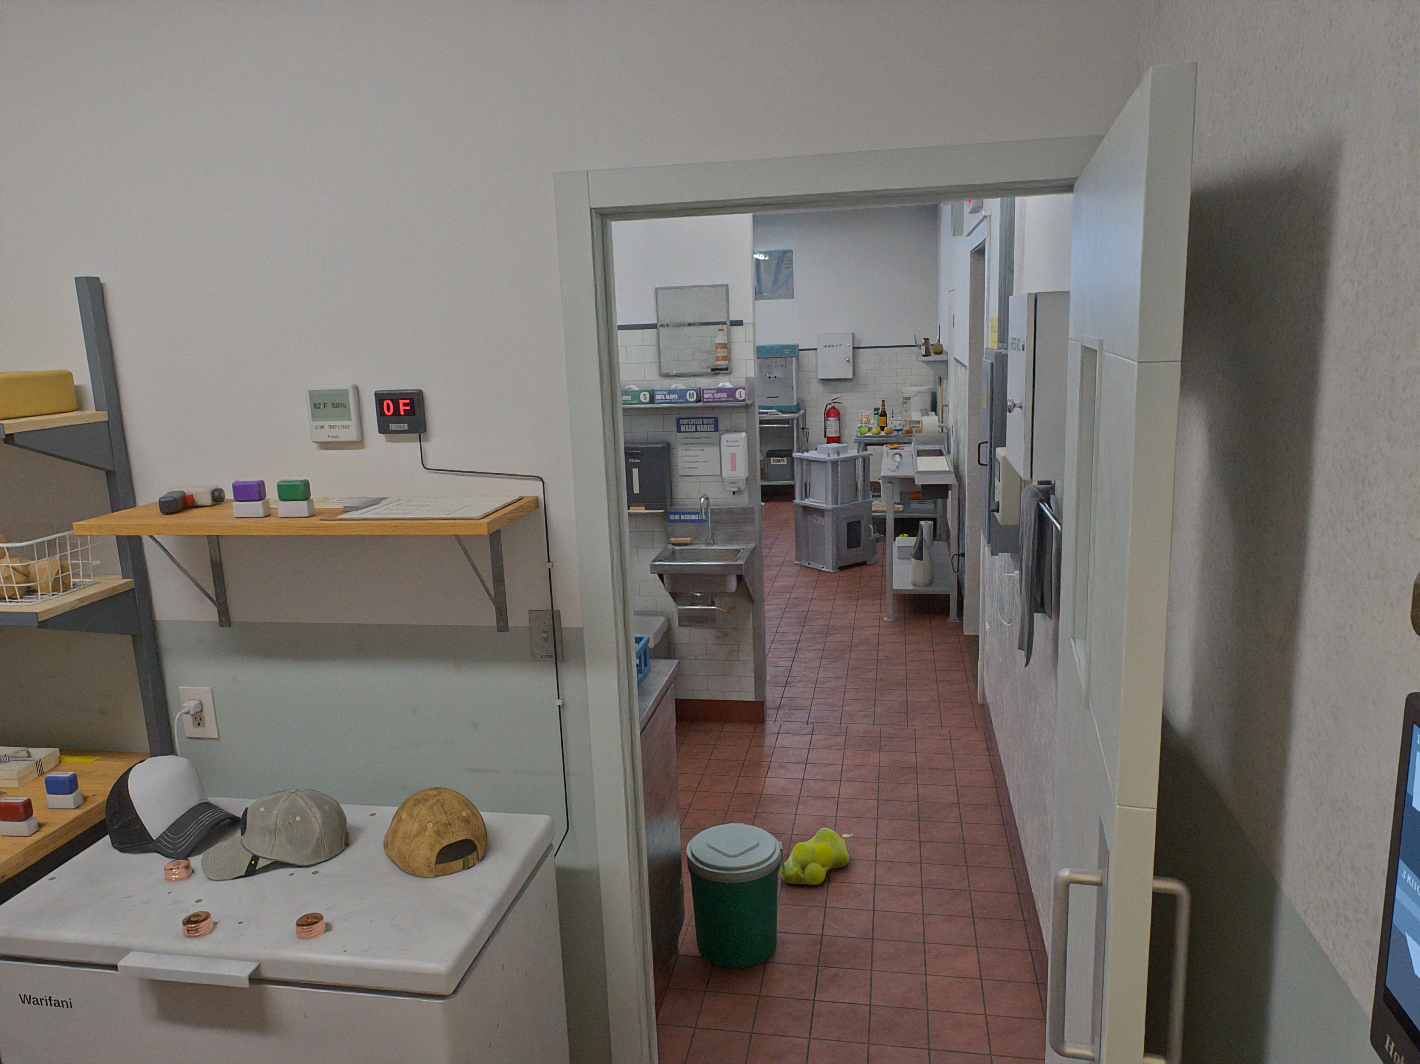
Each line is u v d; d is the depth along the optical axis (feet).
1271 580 3.635
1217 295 4.242
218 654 7.549
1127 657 3.381
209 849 6.469
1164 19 5.075
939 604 21.436
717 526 14.866
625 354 14.697
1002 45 5.760
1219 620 4.221
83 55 6.775
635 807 7.345
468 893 5.959
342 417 6.885
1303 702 3.350
